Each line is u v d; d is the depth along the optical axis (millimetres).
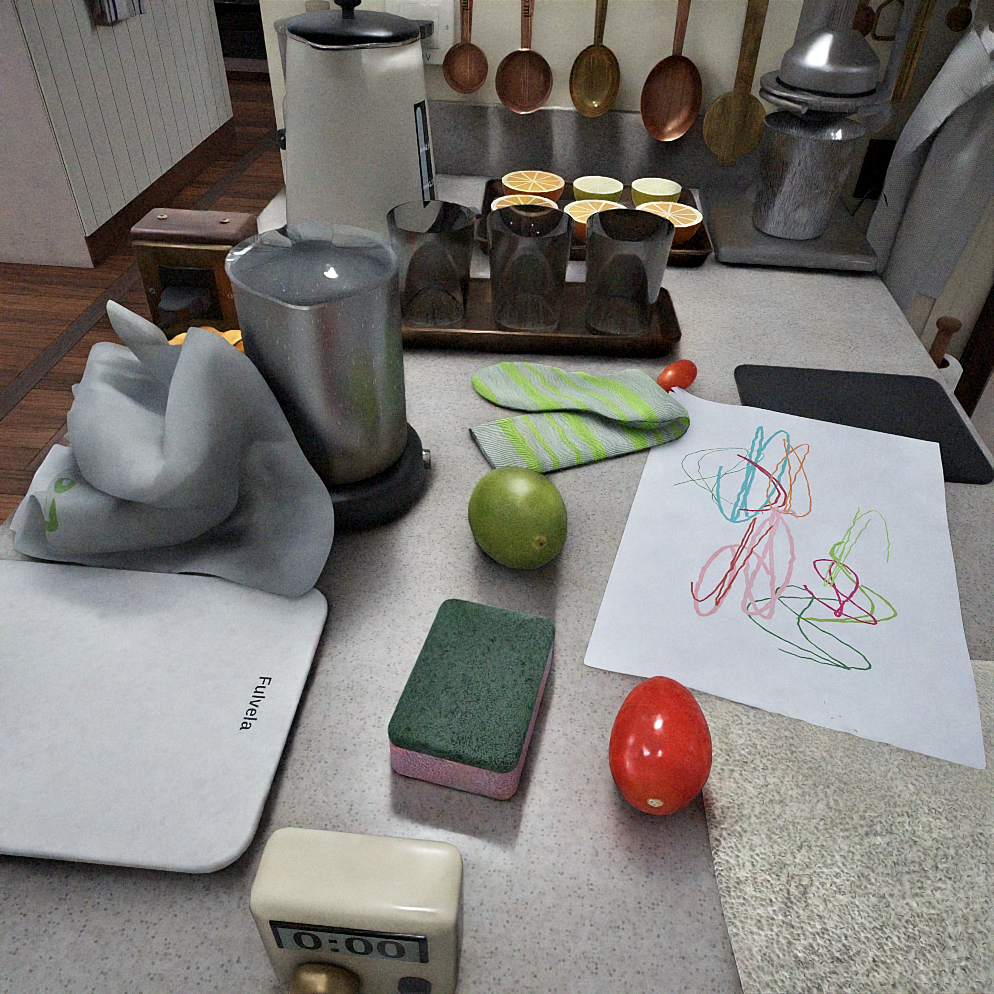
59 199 2573
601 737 424
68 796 371
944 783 406
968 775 410
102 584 471
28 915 348
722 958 343
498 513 479
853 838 382
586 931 350
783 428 637
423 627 477
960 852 378
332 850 297
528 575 512
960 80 915
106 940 341
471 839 379
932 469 602
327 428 485
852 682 451
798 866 371
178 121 3197
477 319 763
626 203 1005
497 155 1053
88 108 2591
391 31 699
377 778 402
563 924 351
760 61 973
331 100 707
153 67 2974
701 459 610
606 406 623
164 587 471
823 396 676
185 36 3200
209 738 396
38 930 343
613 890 363
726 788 400
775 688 446
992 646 479
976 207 1051
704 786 400
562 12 957
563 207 989
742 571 520
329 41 706
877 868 372
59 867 364
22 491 1835
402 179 761
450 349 725
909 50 924
